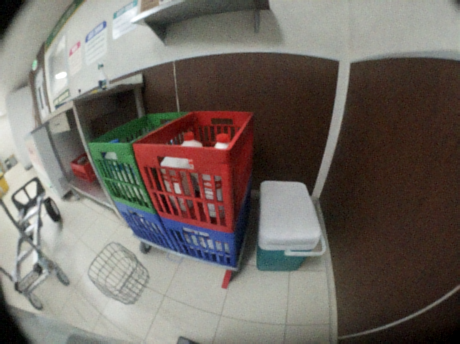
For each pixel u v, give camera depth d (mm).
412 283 162
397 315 151
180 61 787
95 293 462
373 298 274
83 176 980
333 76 675
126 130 625
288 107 827
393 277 236
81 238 738
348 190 640
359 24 404
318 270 697
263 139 960
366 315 262
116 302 470
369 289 313
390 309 186
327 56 625
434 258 128
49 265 332
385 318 183
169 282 643
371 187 458
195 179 605
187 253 652
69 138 1040
